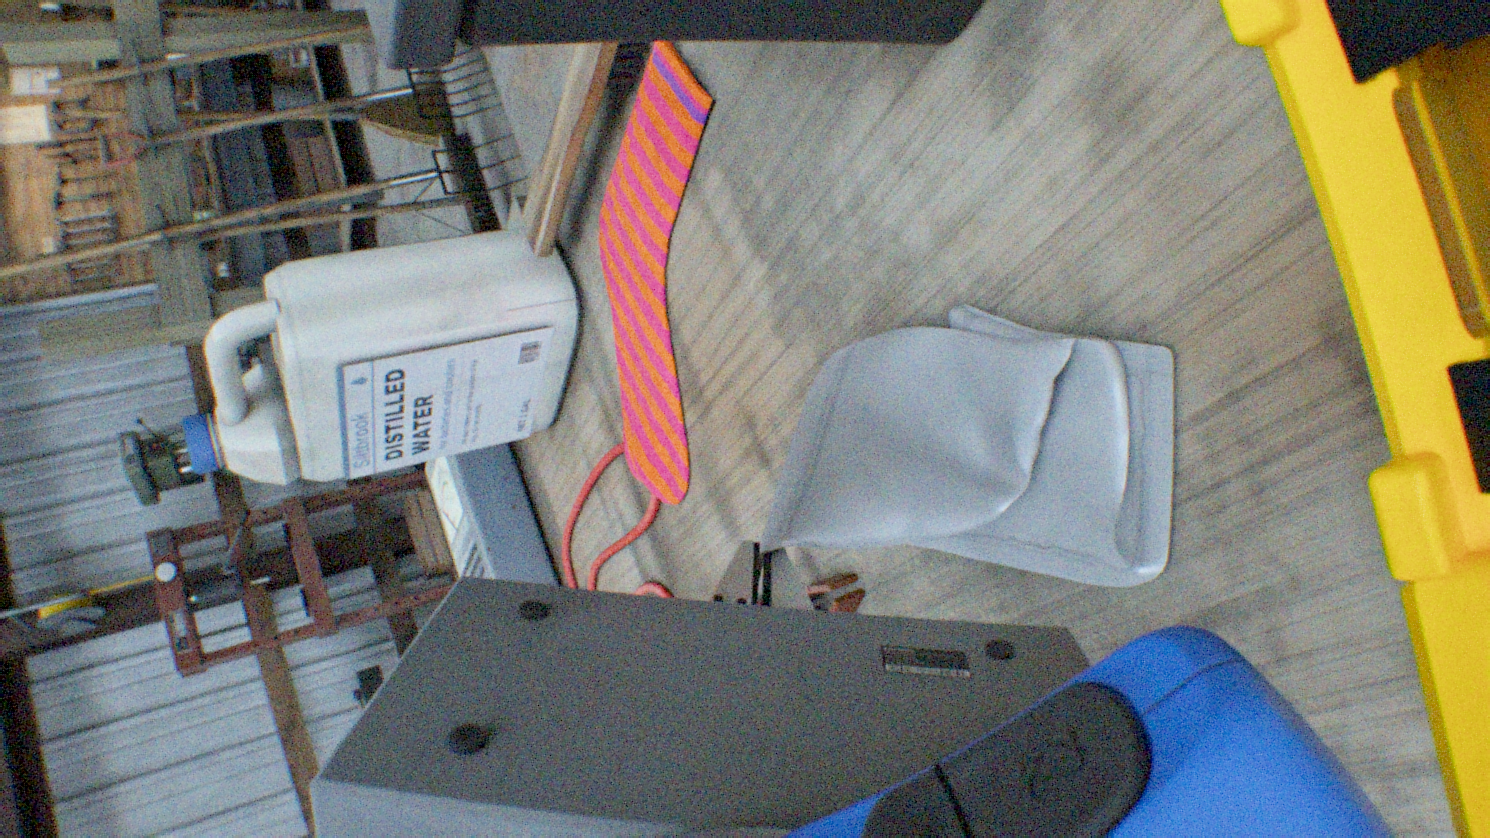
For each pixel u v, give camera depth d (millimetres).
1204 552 275
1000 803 82
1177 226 260
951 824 84
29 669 4029
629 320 590
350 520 5020
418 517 4514
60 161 4898
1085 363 291
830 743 151
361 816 127
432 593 4450
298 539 4248
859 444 319
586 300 662
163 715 4205
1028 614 349
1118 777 74
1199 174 250
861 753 149
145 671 4249
